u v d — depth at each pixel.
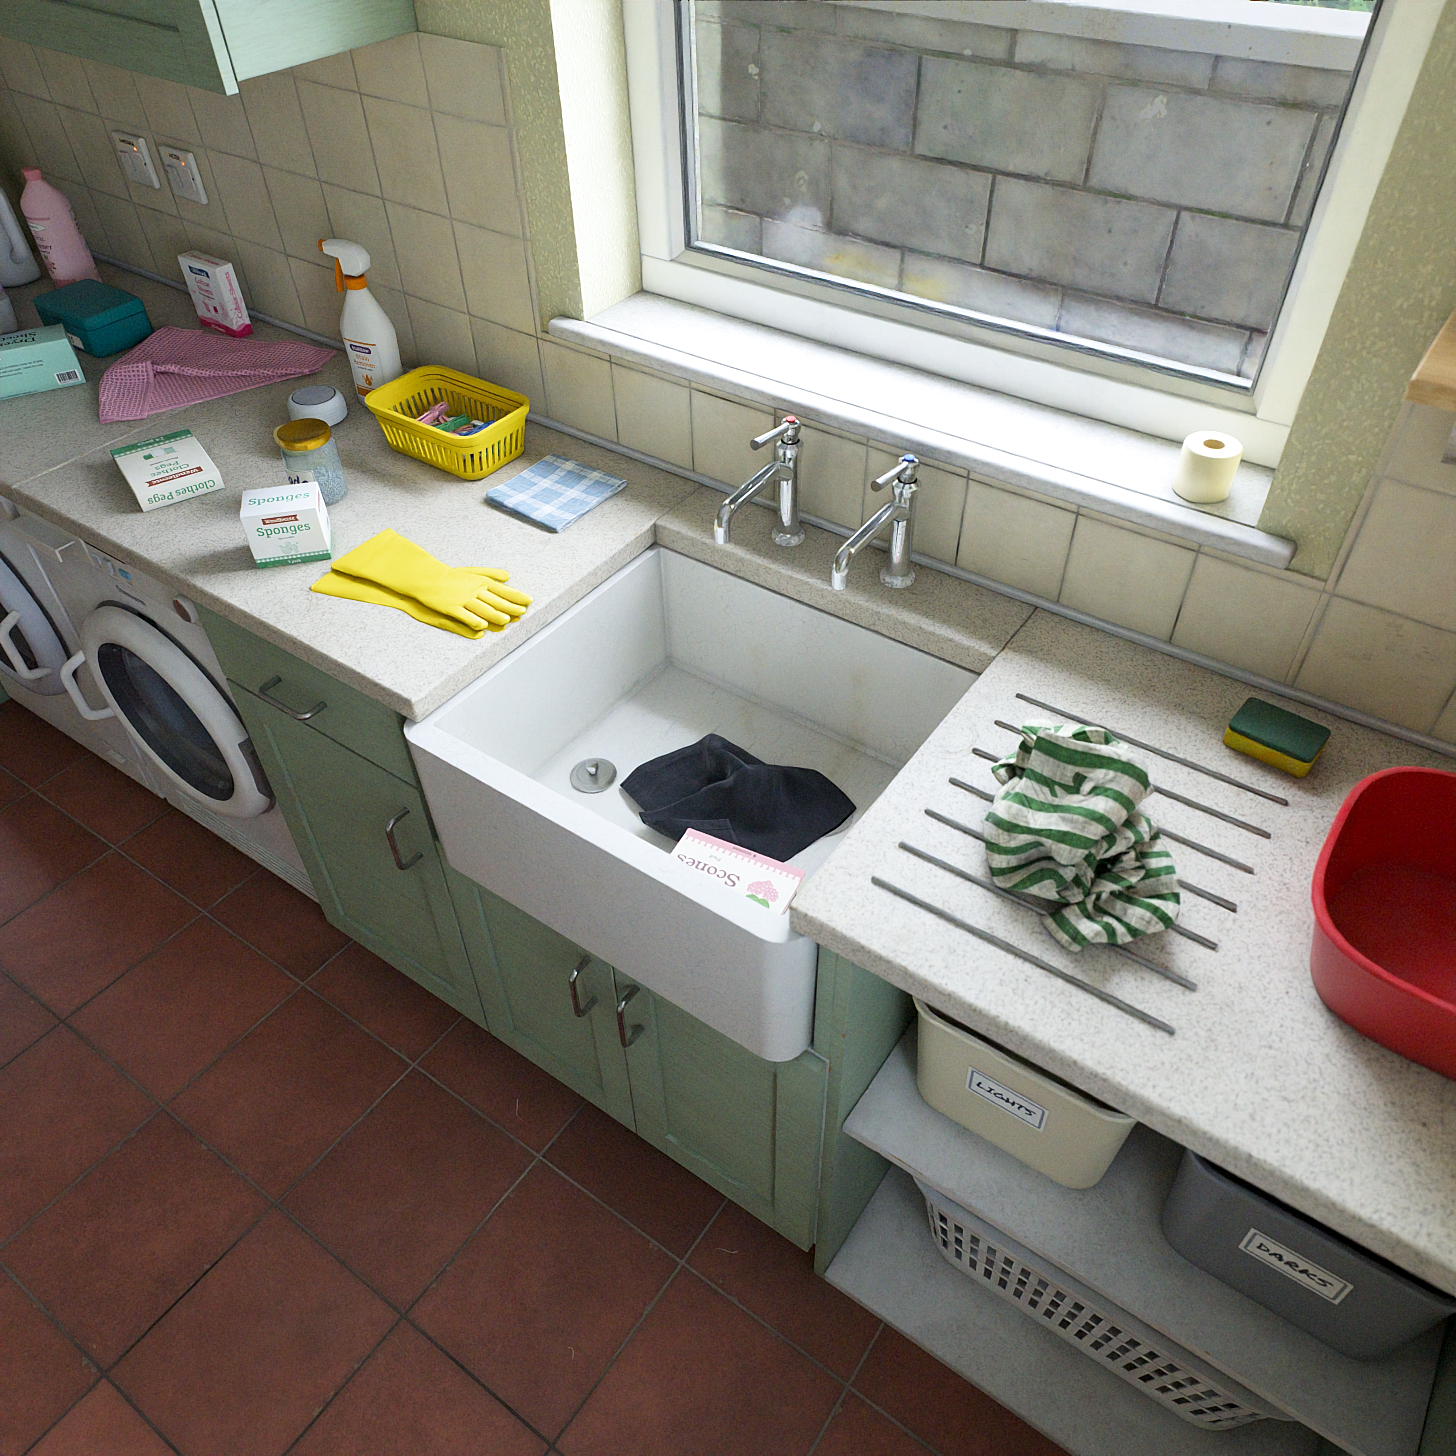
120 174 2.232
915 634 1.523
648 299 1.792
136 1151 1.953
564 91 1.537
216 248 2.186
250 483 1.793
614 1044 1.684
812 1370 1.690
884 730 1.659
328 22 1.498
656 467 1.812
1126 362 1.453
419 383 1.888
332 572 1.608
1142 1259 1.349
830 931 1.160
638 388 1.747
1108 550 1.433
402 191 1.803
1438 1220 0.941
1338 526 1.259
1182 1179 1.269
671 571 1.737
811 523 1.686
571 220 1.645
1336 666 1.346
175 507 1.745
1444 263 1.068
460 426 1.838
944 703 1.559
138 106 2.075
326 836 1.920
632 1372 1.692
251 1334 1.740
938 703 1.566
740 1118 1.591
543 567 1.620
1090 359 1.477
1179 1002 1.090
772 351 1.655
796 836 1.580
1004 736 1.356
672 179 1.685
